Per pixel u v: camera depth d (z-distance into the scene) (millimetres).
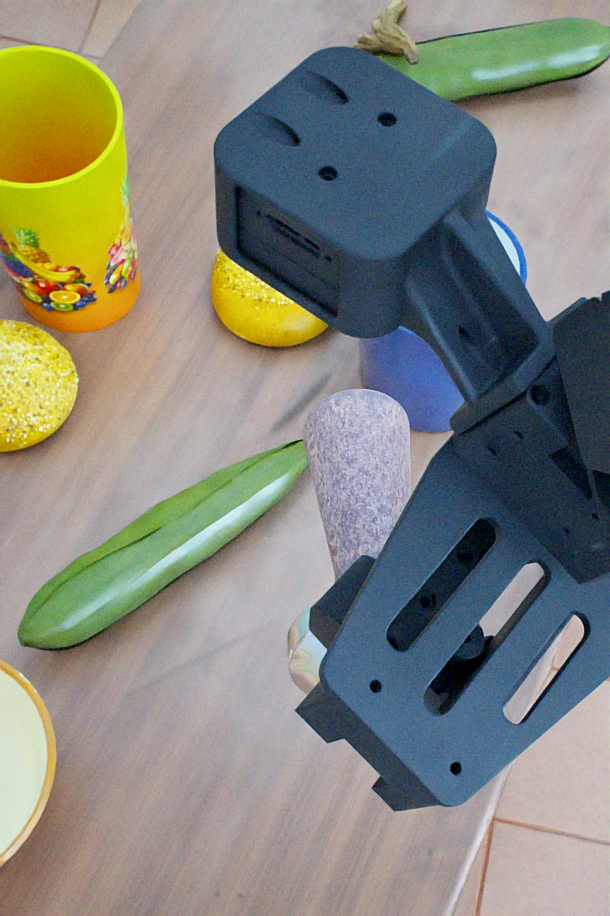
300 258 283
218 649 672
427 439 730
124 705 657
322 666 284
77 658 665
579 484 292
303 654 401
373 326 285
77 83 674
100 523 697
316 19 850
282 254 286
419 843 638
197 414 727
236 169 275
